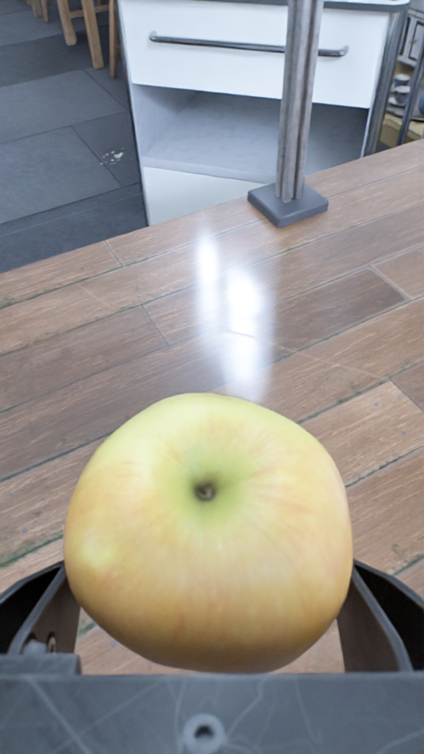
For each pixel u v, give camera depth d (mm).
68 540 113
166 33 823
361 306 432
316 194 523
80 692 66
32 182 2152
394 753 59
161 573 101
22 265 1788
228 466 119
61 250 1837
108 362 400
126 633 106
